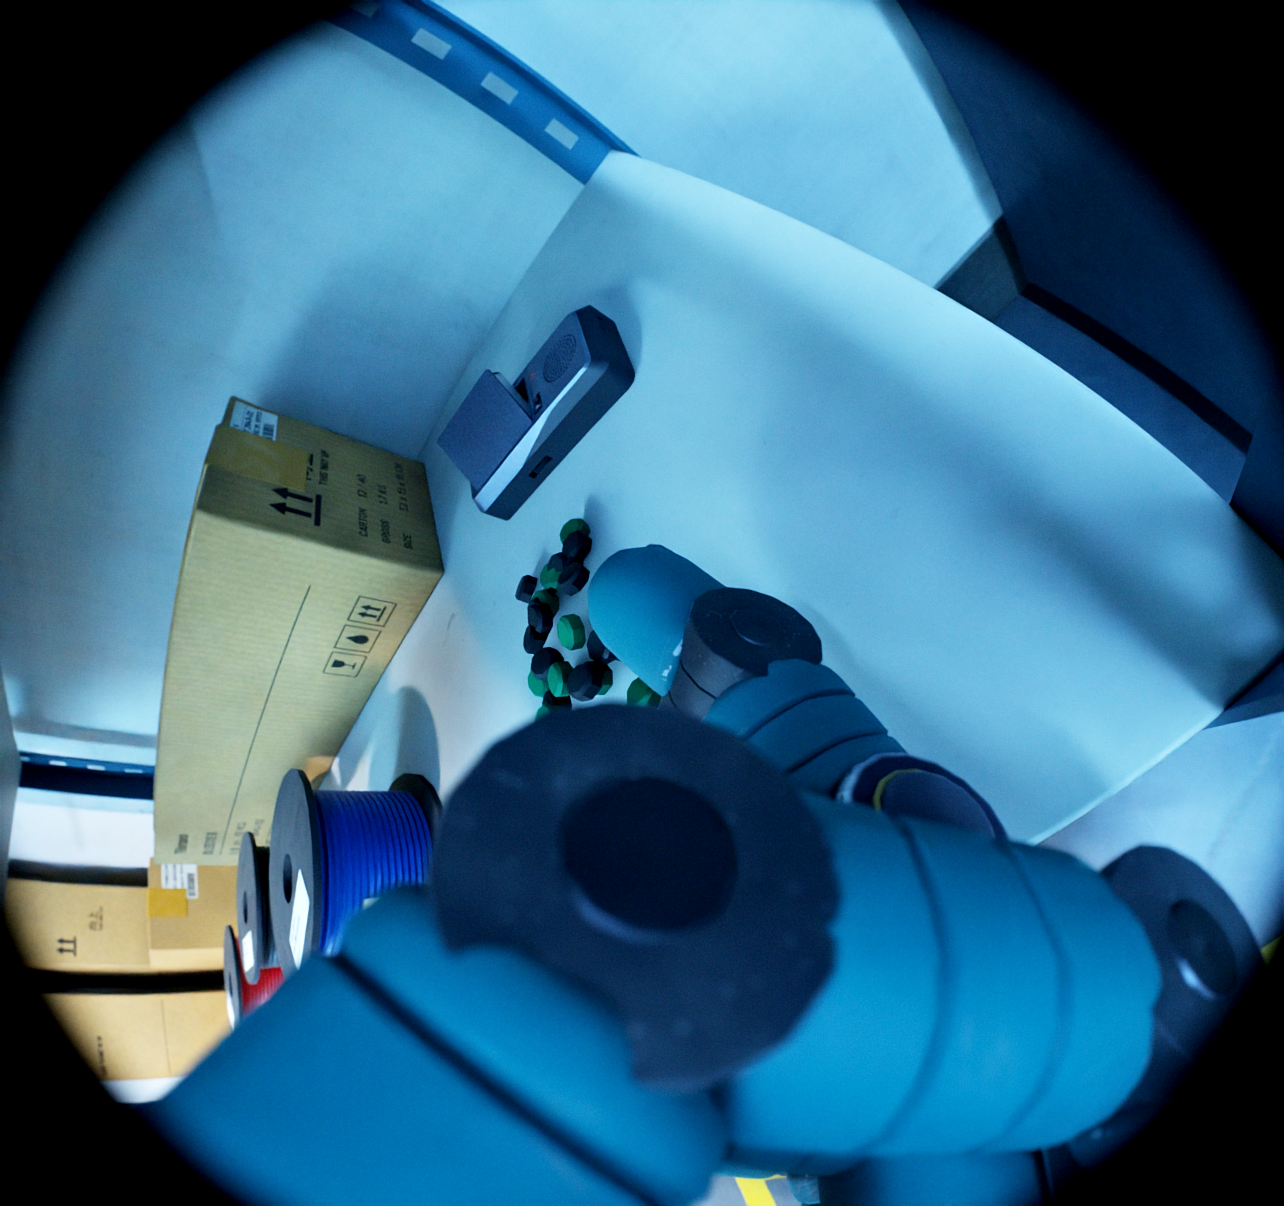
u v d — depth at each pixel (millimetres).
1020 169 347
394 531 338
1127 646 100
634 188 274
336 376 391
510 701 264
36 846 636
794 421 173
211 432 376
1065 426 114
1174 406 429
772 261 190
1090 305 438
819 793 90
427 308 381
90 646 457
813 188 403
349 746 437
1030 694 113
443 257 356
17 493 317
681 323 222
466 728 292
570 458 263
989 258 504
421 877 274
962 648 126
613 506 232
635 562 132
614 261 271
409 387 424
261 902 337
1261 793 337
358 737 422
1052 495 115
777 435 177
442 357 415
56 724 501
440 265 360
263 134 242
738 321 198
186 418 358
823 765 92
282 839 282
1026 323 550
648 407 227
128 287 268
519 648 266
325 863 243
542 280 330
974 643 124
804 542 163
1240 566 84
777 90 329
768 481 176
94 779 534
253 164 254
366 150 279
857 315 161
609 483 237
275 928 281
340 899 243
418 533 353
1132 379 461
